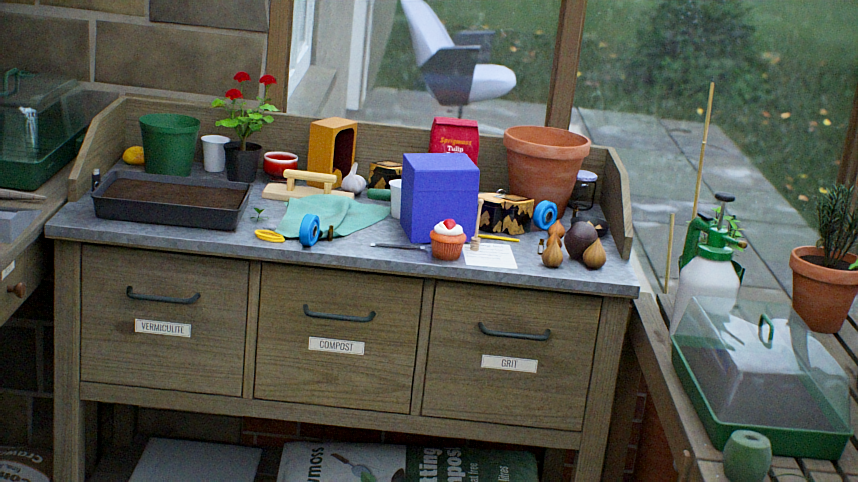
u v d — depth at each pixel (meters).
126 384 2.582
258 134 2.958
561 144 2.890
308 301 2.513
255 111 2.942
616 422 2.723
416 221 2.542
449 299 2.504
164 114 2.887
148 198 2.546
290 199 2.677
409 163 2.560
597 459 2.611
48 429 3.261
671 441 2.129
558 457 3.177
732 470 1.866
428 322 2.524
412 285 2.496
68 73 2.960
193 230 2.496
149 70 2.953
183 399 2.593
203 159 2.981
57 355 2.563
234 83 2.958
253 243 2.457
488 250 2.564
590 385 2.558
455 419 2.597
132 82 2.965
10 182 2.611
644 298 2.621
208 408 2.599
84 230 2.441
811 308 2.515
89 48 2.943
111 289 2.514
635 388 2.696
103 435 3.260
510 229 2.675
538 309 2.506
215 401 2.593
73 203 2.583
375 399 2.580
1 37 2.933
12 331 3.181
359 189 2.830
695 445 1.983
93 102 2.974
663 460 2.965
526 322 2.516
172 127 2.897
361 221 2.659
